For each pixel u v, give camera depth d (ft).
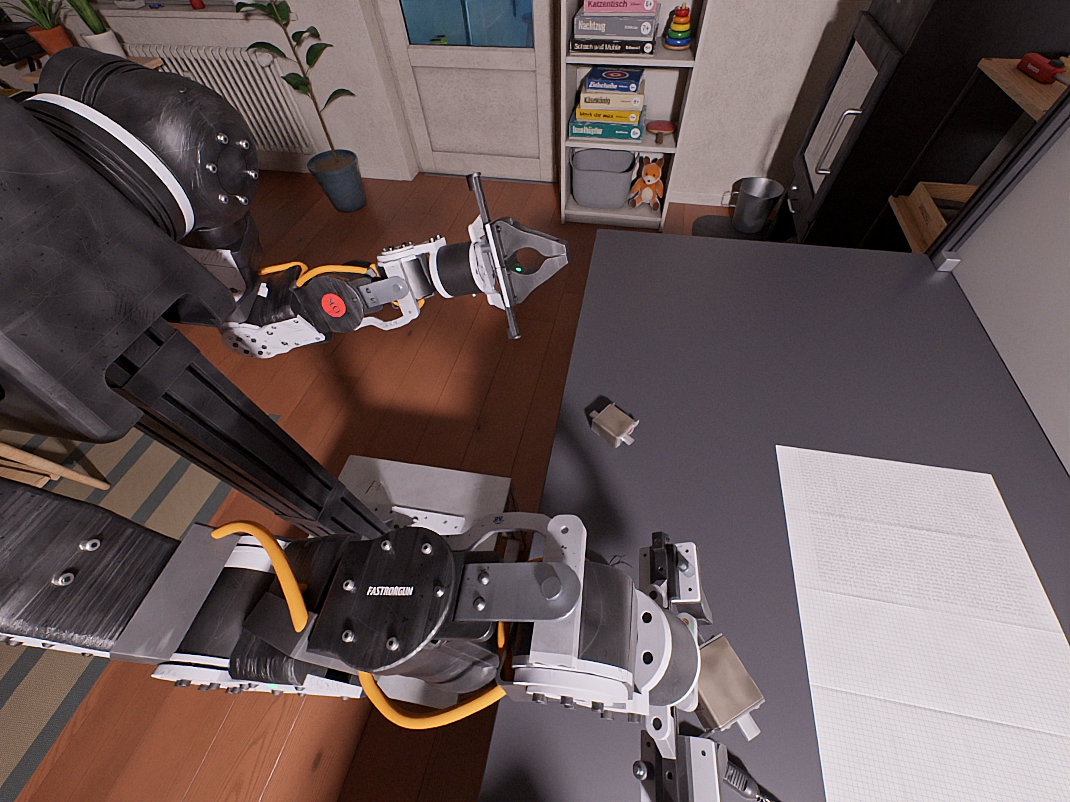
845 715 1.421
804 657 1.522
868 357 2.333
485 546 2.752
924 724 1.402
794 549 1.743
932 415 2.103
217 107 1.011
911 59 3.769
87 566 0.693
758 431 2.078
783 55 5.978
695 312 2.582
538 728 1.425
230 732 3.476
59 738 3.486
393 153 8.347
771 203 6.806
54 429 0.841
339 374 5.714
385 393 5.501
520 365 5.715
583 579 0.609
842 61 4.873
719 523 1.816
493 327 6.157
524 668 0.574
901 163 4.427
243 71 7.654
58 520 0.676
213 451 1.231
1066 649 1.513
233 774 3.321
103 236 0.818
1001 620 1.572
